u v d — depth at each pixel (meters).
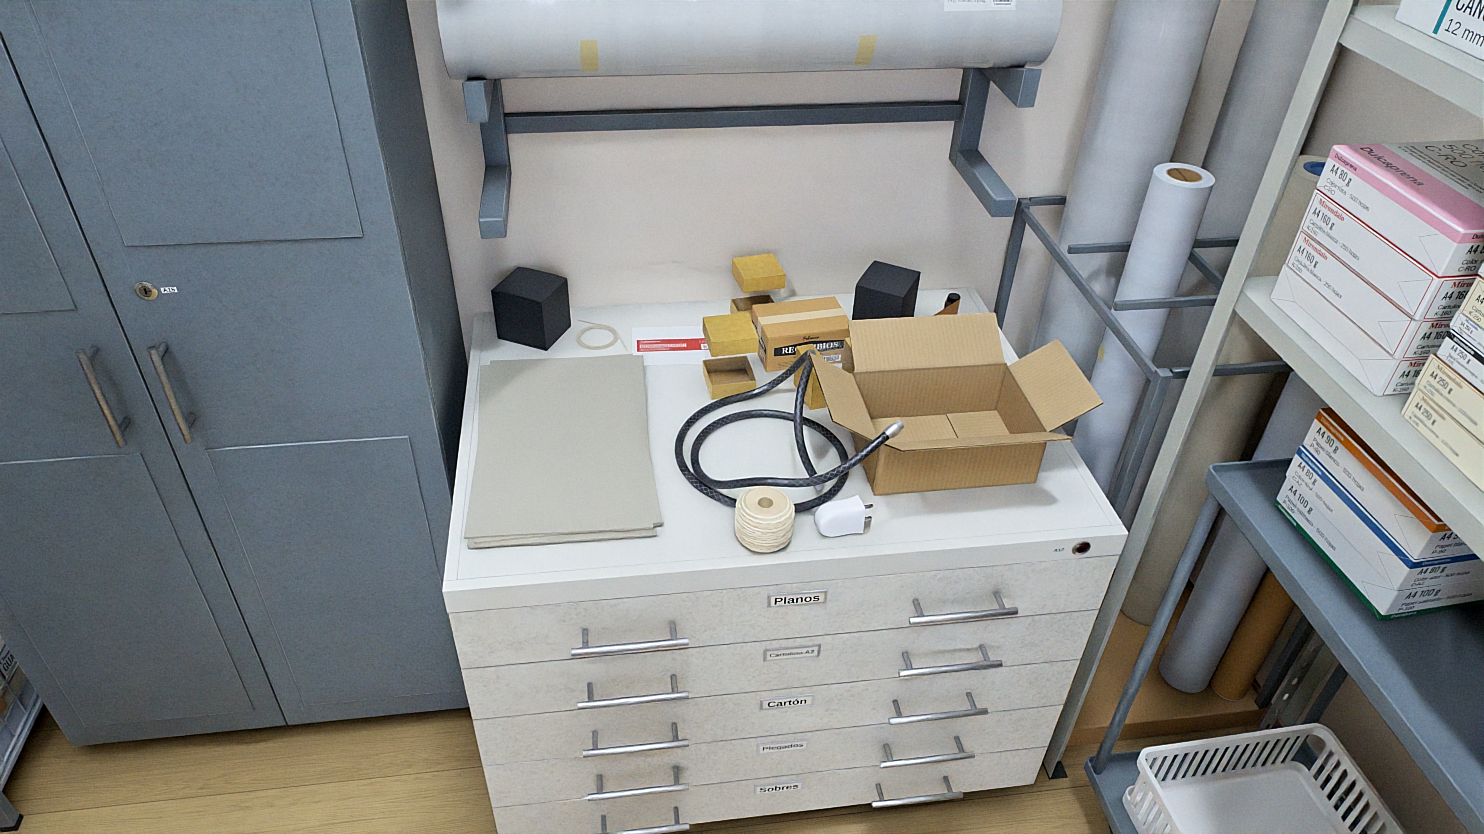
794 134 1.803
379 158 1.318
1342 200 1.161
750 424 1.682
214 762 1.993
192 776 1.968
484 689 1.515
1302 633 1.939
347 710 1.993
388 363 1.513
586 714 1.587
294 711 1.972
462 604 1.396
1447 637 1.213
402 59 1.506
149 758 1.996
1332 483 1.276
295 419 1.551
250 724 1.978
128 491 1.588
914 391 1.672
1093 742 2.077
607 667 1.523
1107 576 1.556
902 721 1.646
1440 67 0.988
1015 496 1.559
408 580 1.792
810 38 1.478
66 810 1.905
